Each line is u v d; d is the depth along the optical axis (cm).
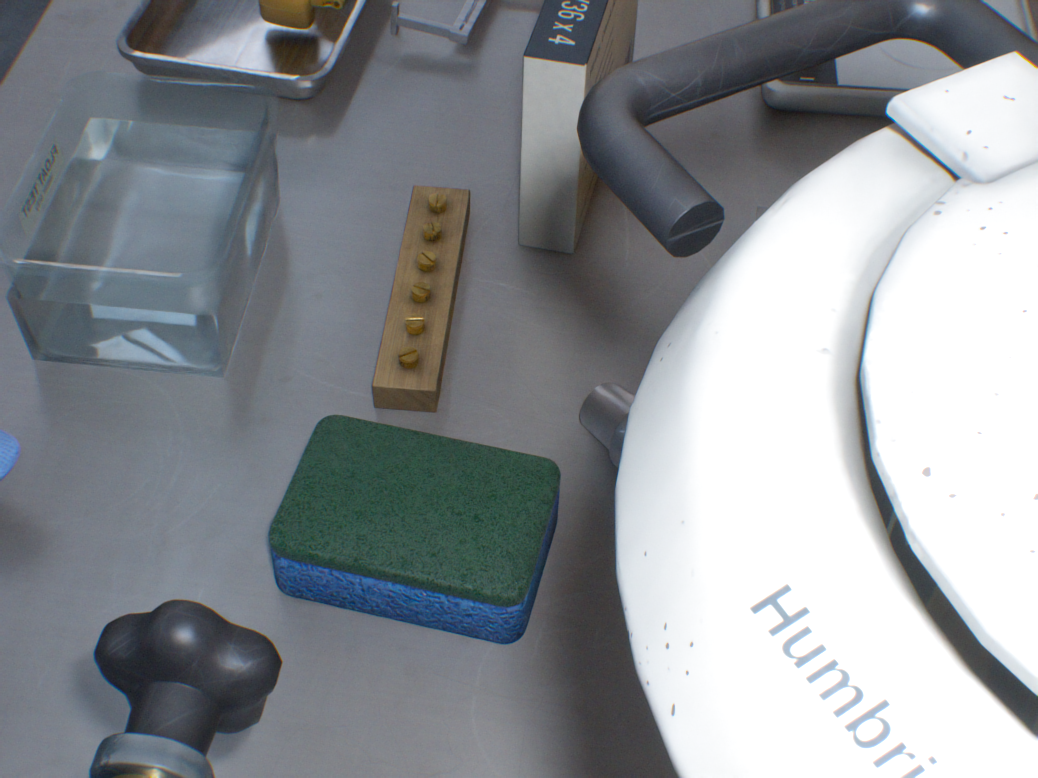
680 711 19.7
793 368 21.1
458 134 73.7
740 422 20.6
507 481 55.5
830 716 17.8
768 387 20.9
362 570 53.1
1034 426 19.3
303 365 63.4
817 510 19.4
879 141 24.8
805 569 18.9
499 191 71.0
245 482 59.2
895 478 19.2
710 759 19.1
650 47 78.8
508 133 73.9
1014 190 22.7
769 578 19.0
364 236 68.7
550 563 57.0
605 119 26.8
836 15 29.2
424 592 53.2
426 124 74.2
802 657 18.1
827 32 29.1
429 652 54.3
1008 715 17.5
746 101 76.0
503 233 69.1
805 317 21.7
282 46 77.9
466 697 53.1
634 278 67.3
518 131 74.0
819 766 17.7
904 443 19.5
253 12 79.9
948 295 21.1
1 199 69.8
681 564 20.1
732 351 21.6
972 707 17.5
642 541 21.2
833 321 21.6
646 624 20.6
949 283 21.3
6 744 51.5
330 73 73.7
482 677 53.6
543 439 61.0
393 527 54.0
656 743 52.1
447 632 54.8
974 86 24.3
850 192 23.7
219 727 38.6
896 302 21.2
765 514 19.6
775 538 19.3
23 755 51.2
